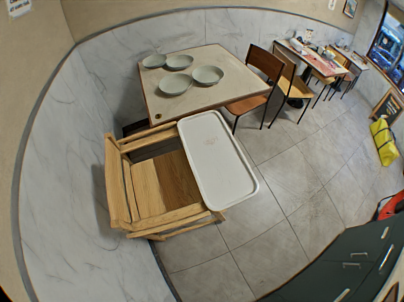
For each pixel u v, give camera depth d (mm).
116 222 357
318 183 1249
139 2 670
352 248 551
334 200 1132
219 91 811
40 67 319
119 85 1120
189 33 1030
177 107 745
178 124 675
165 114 721
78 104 667
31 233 145
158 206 662
